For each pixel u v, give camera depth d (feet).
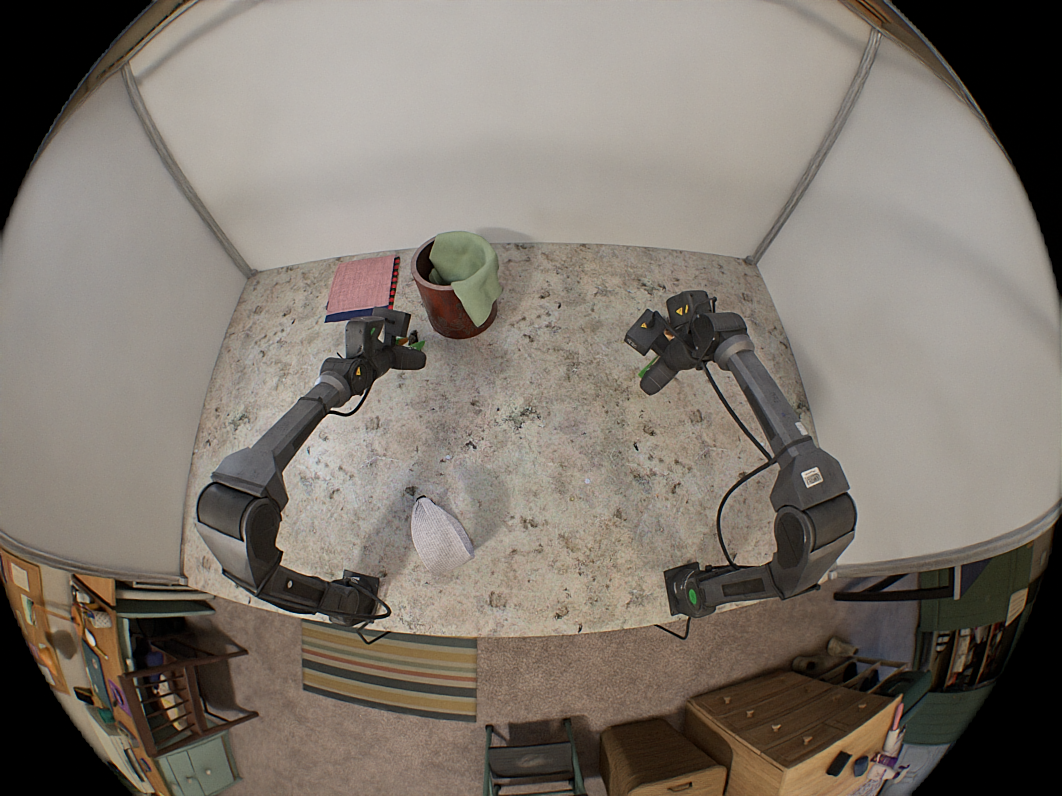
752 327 2.796
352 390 1.637
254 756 3.204
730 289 2.951
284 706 3.769
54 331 0.843
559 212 2.763
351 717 3.841
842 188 1.730
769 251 2.853
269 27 0.965
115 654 1.788
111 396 1.438
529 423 2.453
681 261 3.055
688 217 2.726
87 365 1.193
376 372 1.857
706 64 1.431
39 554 0.527
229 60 1.054
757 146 1.940
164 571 1.758
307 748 3.493
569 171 2.378
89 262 1.059
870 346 1.791
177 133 1.365
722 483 2.293
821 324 2.299
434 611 1.989
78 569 0.876
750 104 1.627
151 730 1.367
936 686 2.438
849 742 1.497
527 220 2.844
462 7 1.188
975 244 0.696
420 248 2.294
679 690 4.073
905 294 1.397
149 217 1.547
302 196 2.337
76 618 1.698
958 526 0.945
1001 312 0.609
